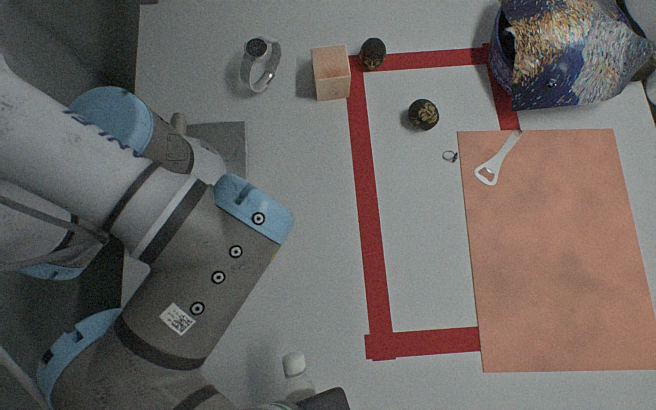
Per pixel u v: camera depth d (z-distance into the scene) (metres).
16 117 0.147
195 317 0.179
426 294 0.493
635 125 0.552
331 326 0.484
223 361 0.474
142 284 0.189
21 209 0.181
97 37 1.106
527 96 0.507
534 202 0.521
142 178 0.169
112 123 0.324
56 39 1.088
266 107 0.562
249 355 0.476
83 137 0.162
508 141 0.542
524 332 0.479
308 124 0.555
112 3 0.980
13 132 0.146
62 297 1.013
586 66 0.472
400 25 0.597
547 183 0.528
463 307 0.489
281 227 0.202
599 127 0.551
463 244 0.509
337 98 0.561
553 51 0.480
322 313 0.488
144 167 0.177
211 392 0.185
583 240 0.508
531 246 0.506
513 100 0.519
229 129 0.544
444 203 0.524
